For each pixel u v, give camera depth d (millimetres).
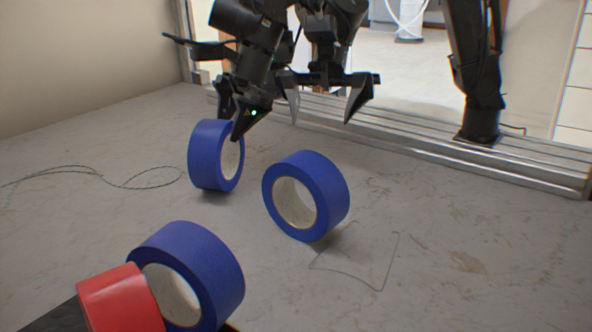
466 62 715
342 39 718
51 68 1017
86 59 1076
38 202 737
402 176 777
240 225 661
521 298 516
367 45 5142
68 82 1055
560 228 631
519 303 509
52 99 1036
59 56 1024
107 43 1107
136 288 389
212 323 432
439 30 5763
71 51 1043
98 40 1087
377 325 486
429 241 614
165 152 893
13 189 772
